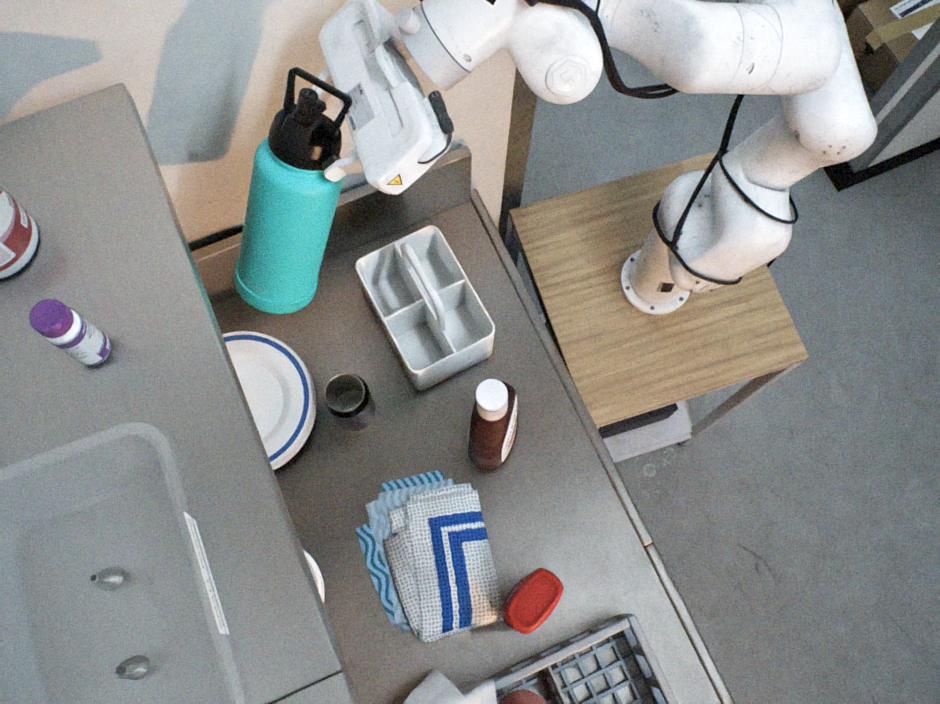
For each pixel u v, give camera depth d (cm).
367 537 119.3
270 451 118.5
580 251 146.9
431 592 114.7
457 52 71.2
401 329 126.7
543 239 147.5
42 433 67.4
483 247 134.0
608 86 250.1
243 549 64.7
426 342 128.4
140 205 73.7
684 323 142.9
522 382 127.1
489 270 132.8
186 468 66.6
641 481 213.6
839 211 237.8
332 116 105.0
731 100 248.9
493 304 131.0
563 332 142.2
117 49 80.6
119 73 83.5
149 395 68.4
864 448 216.8
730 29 76.2
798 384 221.9
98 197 73.9
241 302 130.7
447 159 121.9
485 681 105.5
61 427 67.5
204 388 68.6
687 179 117.1
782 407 220.0
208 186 107.4
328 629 63.3
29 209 73.5
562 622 116.4
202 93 91.2
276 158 78.3
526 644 115.5
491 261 133.2
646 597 117.6
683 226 115.3
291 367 122.3
